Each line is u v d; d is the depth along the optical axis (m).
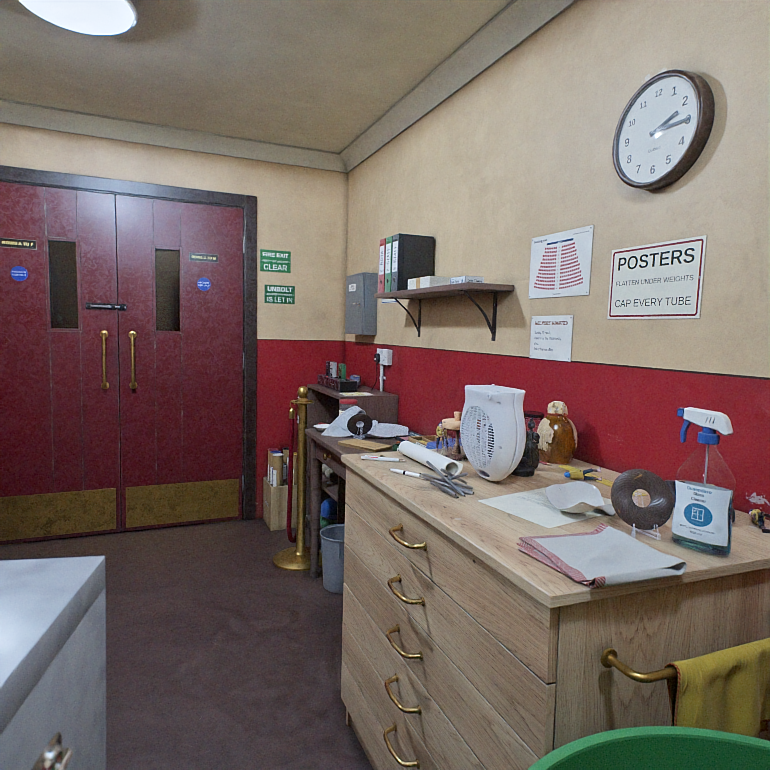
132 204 3.340
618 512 1.144
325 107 2.934
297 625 2.460
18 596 0.386
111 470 3.435
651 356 1.550
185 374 3.540
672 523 1.106
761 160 1.279
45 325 3.234
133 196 3.347
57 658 0.364
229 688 2.031
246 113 3.051
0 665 0.310
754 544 1.115
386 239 2.730
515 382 2.113
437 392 2.677
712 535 1.045
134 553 3.186
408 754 1.378
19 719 0.314
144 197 3.363
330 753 1.738
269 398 3.753
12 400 3.210
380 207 3.294
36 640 0.334
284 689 2.031
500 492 1.414
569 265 1.836
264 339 3.703
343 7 2.029
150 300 3.425
